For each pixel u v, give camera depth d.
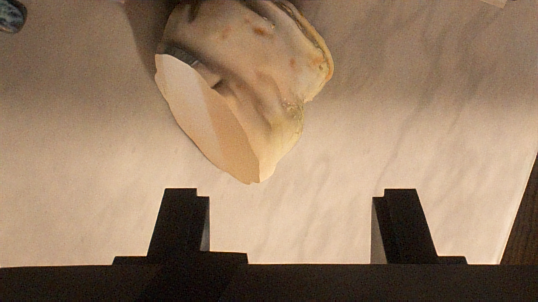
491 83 0.430
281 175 0.423
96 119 0.421
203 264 0.157
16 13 0.381
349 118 0.426
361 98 0.427
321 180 0.424
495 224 0.426
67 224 0.417
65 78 0.422
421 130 0.427
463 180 0.426
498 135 0.429
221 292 0.146
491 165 0.428
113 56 0.423
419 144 0.427
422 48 0.430
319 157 0.424
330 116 0.426
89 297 0.150
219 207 0.421
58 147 0.419
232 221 0.421
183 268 0.155
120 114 0.422
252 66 0.389
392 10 0.431
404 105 0.428
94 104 0.421
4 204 0.417
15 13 0.381
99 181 0.419
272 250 0.420
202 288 0.148
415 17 0.431
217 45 0.389
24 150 0.419
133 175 0.420
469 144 0.428
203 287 0.148
